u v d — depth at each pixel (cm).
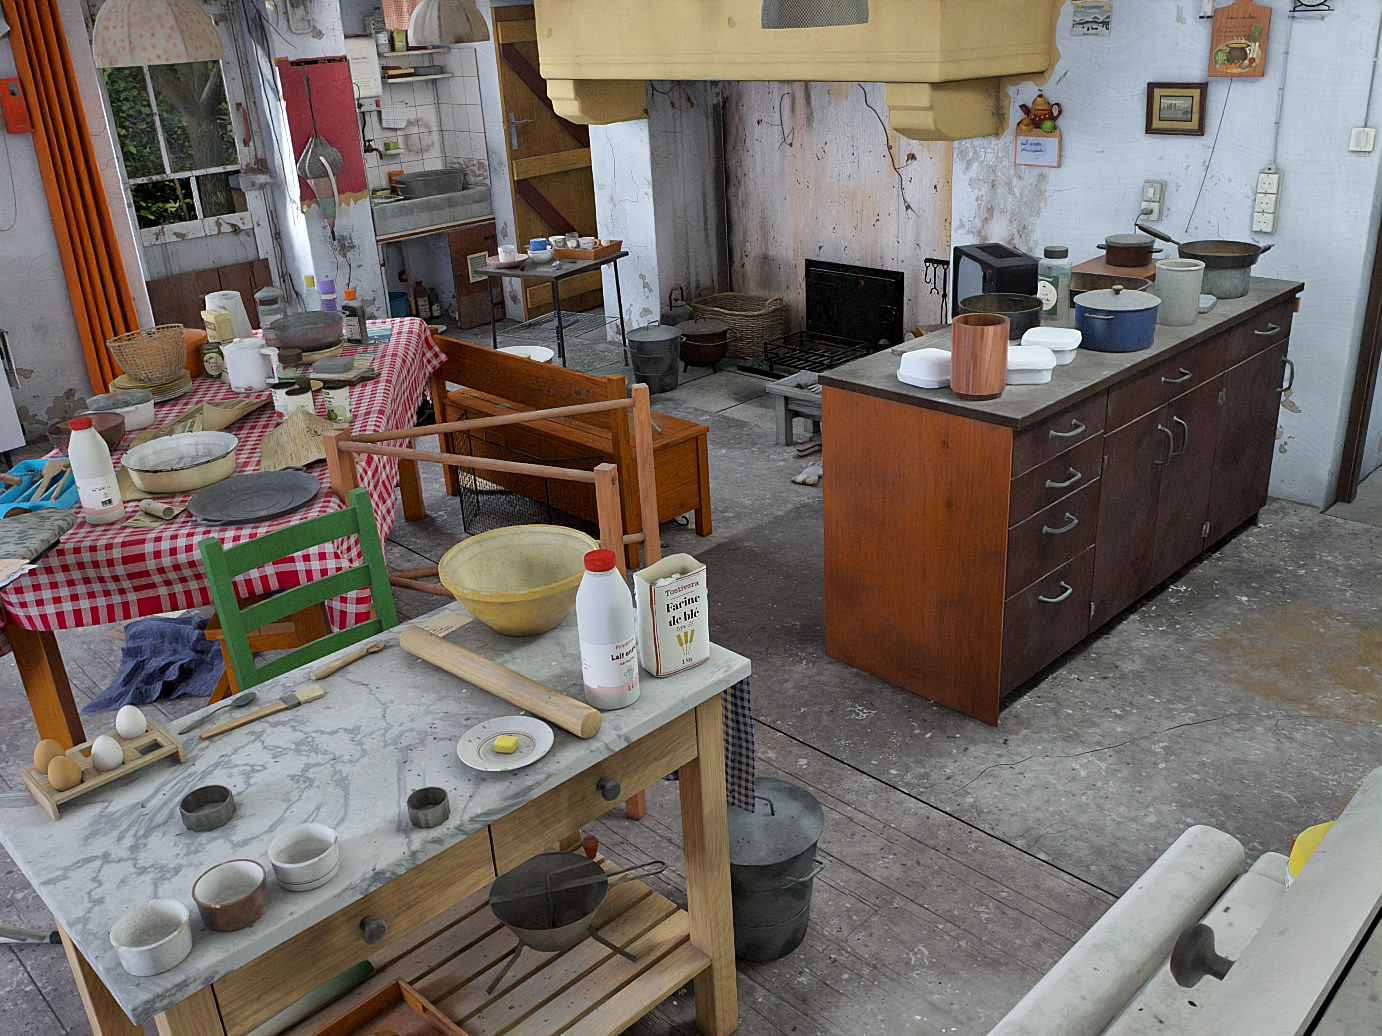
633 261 675.0
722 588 411.0
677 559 201.7
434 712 193.8
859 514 337.5
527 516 431.8
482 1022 212.5
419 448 559.2
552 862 232.7
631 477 416.3
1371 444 465.9
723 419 574.1
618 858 285.3
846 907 265.7
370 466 328.5
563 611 212.3
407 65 738.7
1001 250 447.8
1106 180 463.4
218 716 196.1
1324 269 417.4
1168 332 350.2
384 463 348.0
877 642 348.3
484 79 718.9
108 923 152.1
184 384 385.2
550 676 202.1
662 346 605.4
